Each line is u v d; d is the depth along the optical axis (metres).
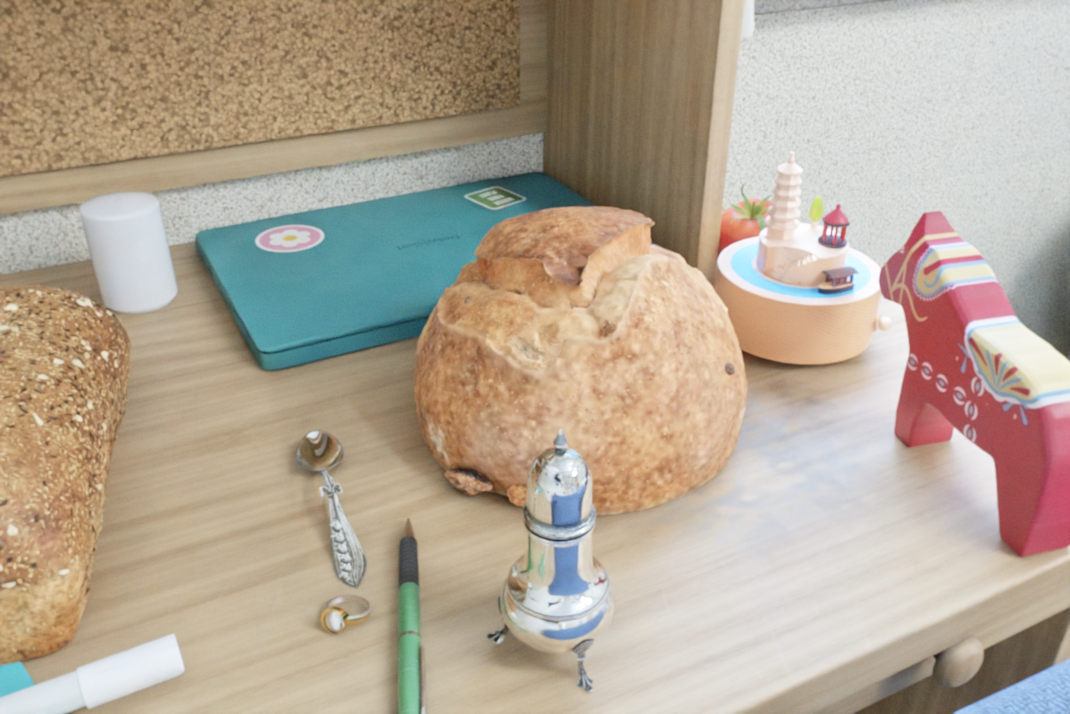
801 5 0.964
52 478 0.419
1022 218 1.344
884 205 1.200
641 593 0.459
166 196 0.792
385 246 0.759
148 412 0.588
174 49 0.727
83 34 0.695
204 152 0.778
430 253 0.748
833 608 0.451
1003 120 1.231
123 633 0.435
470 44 0.834
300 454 0.543
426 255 0.745
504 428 0.493
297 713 0.398
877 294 0.627
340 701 0.403
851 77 1.078
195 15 0.723
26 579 0.399
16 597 0.402
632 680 0.414
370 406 0.596
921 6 1.078
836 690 0.432
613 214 0.552
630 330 0.490
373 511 0.509
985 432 0.491
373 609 0.448
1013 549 0.485
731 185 1.069
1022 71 1.205
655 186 0.766
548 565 0.392
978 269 0.514
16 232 0.752
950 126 1.190
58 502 0.415
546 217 0.546
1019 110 1.236
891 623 0.443
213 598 0.454
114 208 0.666
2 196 0.724
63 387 0.467
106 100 0.722
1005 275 1.387
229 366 0.636
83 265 0.769
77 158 0.731
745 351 0.659
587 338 0.485
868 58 1.077
